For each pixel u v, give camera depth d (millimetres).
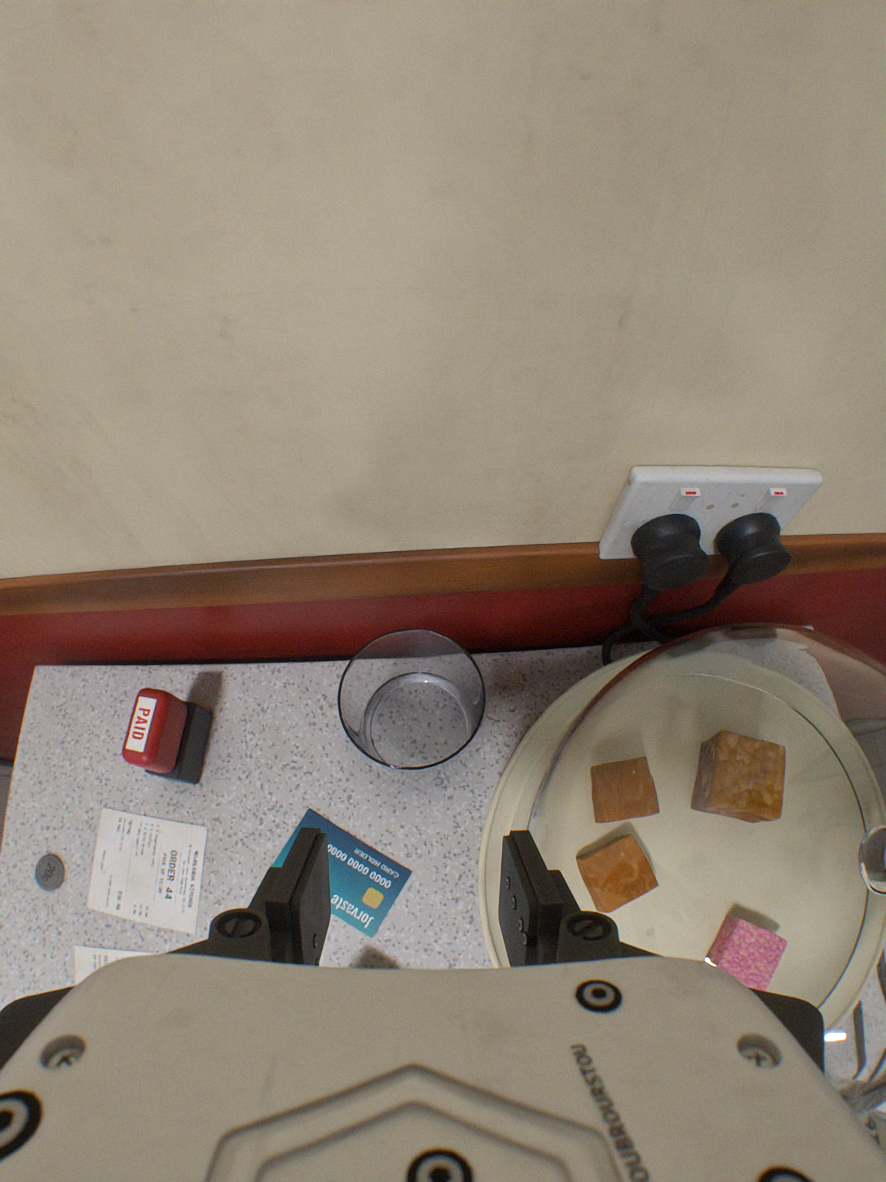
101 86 82
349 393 187
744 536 250
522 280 148
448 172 116
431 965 285
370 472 229
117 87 83
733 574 255
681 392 191
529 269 144
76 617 342
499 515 264
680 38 81
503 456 224
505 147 110
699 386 188
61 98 82
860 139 95
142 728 293
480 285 149
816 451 221
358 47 85
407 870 316
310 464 221
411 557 284
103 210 111
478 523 269
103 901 296
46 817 324
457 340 169
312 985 56
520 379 185
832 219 118
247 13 75
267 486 232
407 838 328
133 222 116
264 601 317
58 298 132
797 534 292
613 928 87
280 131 102
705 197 119
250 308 150
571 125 104
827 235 124
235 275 138
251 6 74
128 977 51
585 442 217
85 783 339
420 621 375
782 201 116
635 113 99
